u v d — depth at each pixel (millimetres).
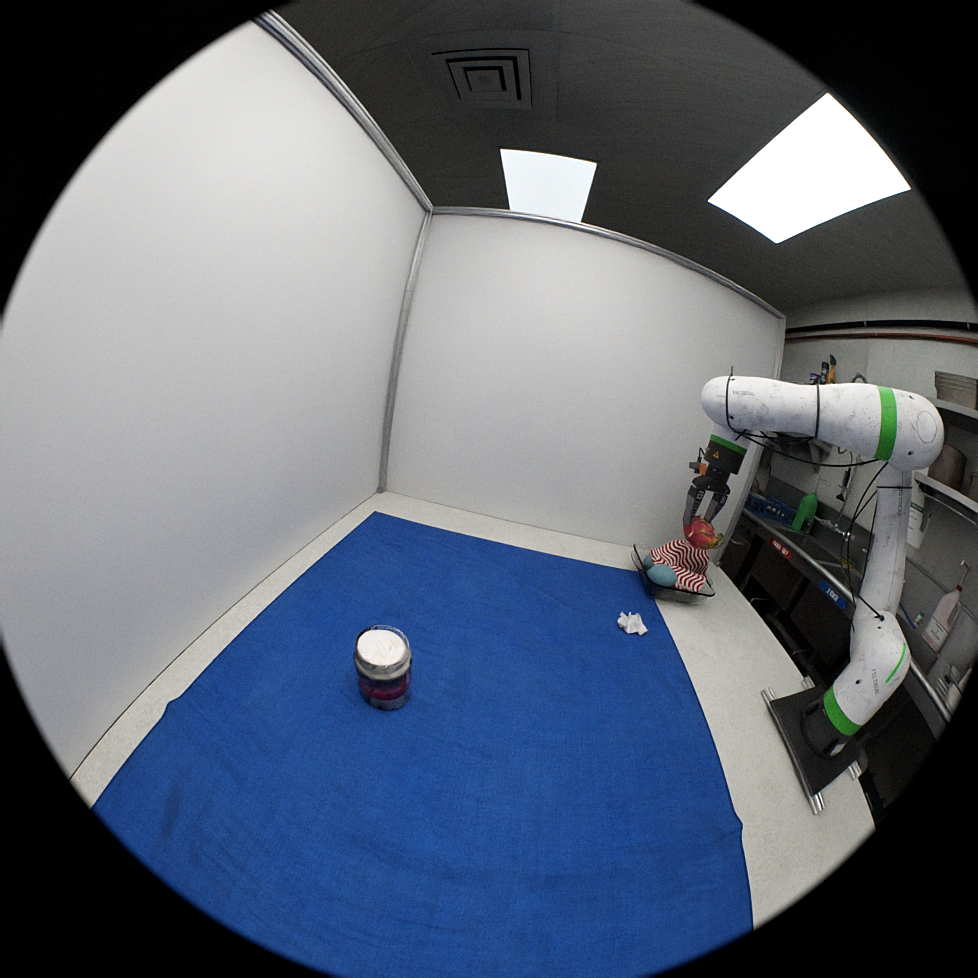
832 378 961
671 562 739
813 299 1053
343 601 486
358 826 145
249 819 90
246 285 272
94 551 109
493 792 226
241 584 396
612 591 682
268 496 458
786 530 1160
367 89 432
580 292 728
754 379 386
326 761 212
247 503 403
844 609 501
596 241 666
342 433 681
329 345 531
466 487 953
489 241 709
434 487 968
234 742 171
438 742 285
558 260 705
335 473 689
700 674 422
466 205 1724
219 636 303
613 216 1468
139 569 181
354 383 674
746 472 801
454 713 333
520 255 714
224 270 221
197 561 293
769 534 1105
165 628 212
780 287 1236
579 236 668
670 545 776
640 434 829
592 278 708
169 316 170
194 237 146
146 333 146
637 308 716
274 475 466
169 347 188
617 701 376
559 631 531
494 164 1155
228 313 263
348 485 767
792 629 1108
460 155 1080
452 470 942
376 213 477
